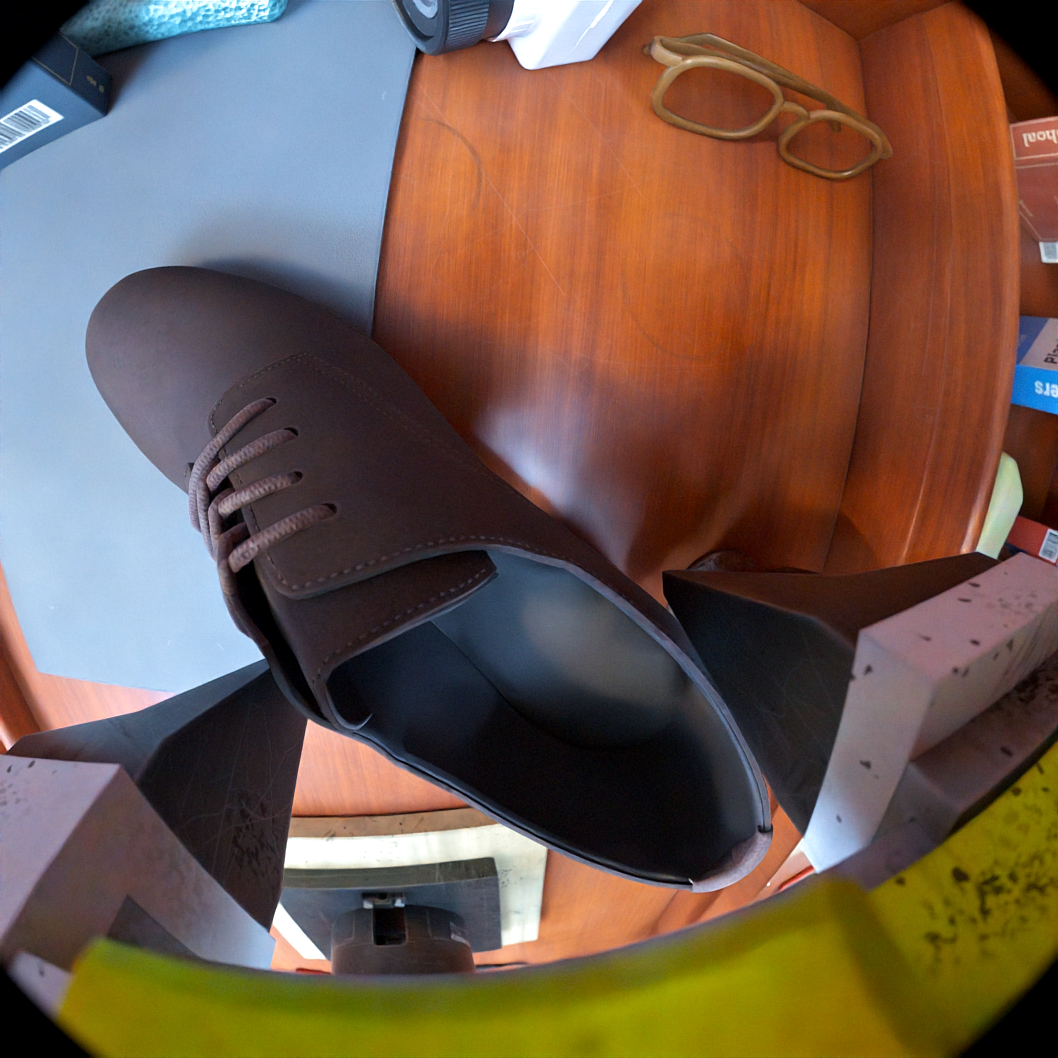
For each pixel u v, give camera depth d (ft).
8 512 0.405
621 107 0.442
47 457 0.407
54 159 0.269
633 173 0.480
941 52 0.288
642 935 1.307
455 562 0.243
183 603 0.524
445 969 0.612
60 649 0.489
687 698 0.455
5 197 0.257
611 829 0.351
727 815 0.325
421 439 0.305
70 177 0.290
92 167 0.298
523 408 0.562
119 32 0.199
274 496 0.229
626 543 0.661
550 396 0.564
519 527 0.279
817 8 0.385
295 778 0.237
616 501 0.634
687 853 0.314
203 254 0.392
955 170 0.379
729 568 0.668
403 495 0.248
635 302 0.544
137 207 0.343
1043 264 0.502
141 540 0.482
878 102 0.457
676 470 0.639
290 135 0.366
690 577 0.290
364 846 0.699
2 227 0.273
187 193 0.358
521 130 0.435
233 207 0.382
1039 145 0.256
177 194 0.354
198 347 0.311
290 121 0.359
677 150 0.476
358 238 0.434
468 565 0.246
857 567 0.712
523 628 0.448
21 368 0.356
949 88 0.315
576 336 0.544
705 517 0.678
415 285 0.482
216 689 0.211
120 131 0.292
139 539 0.481
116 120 0.283
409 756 0.309
